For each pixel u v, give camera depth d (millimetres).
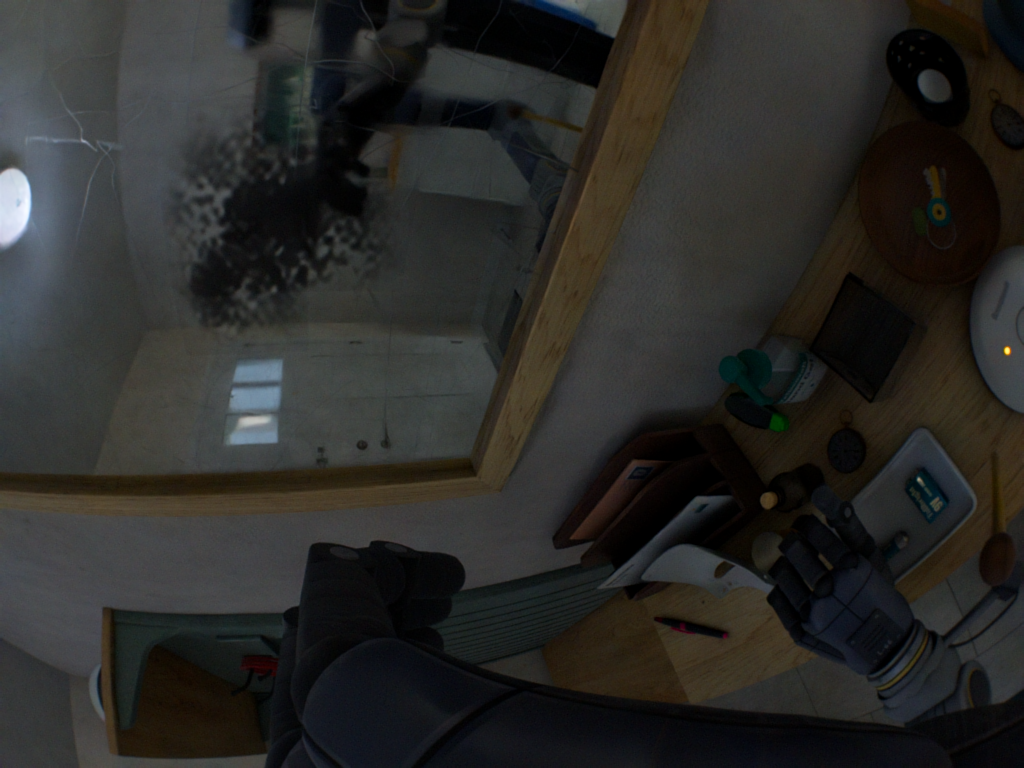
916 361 240
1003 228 127
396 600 85
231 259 182
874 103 207
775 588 243
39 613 391
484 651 1268
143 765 722
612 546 537
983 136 113
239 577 445
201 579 425
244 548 398
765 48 171
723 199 262
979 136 118
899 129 182
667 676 925
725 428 469
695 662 484
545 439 413
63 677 745
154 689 470
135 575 378
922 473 221
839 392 324
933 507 207
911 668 134
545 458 440
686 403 458
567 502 544
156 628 456
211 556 392
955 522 188
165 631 460
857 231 282
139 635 431
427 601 109
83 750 582
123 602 424
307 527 401
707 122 212
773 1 142
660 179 238
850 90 197
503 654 1477
